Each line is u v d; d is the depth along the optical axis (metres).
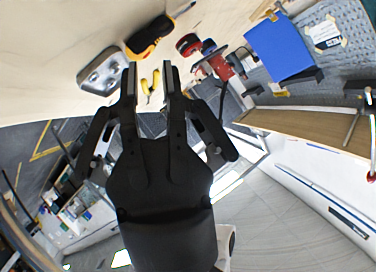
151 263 0.056
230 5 0.167
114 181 0.083
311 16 0.239
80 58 0.092
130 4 0.076
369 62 0.123
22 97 0.054
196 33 0.224
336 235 0.611
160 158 0.094
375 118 0.064
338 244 0.513
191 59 0.388
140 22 0.109
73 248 3.736
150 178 0.089
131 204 0.083
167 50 0.224
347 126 0.309
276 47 0.402
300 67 0.387
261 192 2.050
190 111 0.111
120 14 0.080
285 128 0.663
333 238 0.618
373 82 0.134
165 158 0.095
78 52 0.083
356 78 0.216
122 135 0.085
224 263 0.078
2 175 0.537
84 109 0.183
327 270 0.392
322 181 0.782
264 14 0.260
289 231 1.149
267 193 1.939
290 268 0.738
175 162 0.088
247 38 0.446
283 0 0.186
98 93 0.166
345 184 0.500
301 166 1.039
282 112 0.818
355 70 0.204
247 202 2.087
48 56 0.056
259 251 1.200
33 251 0.231
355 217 0.361
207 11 0.159
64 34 0.054
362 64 0.158
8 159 0.614
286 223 1.274
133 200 0.083
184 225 0.066
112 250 2.964
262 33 0.398
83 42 0.078
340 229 0.602
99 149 0.090
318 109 0.546
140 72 0.236
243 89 1.250
